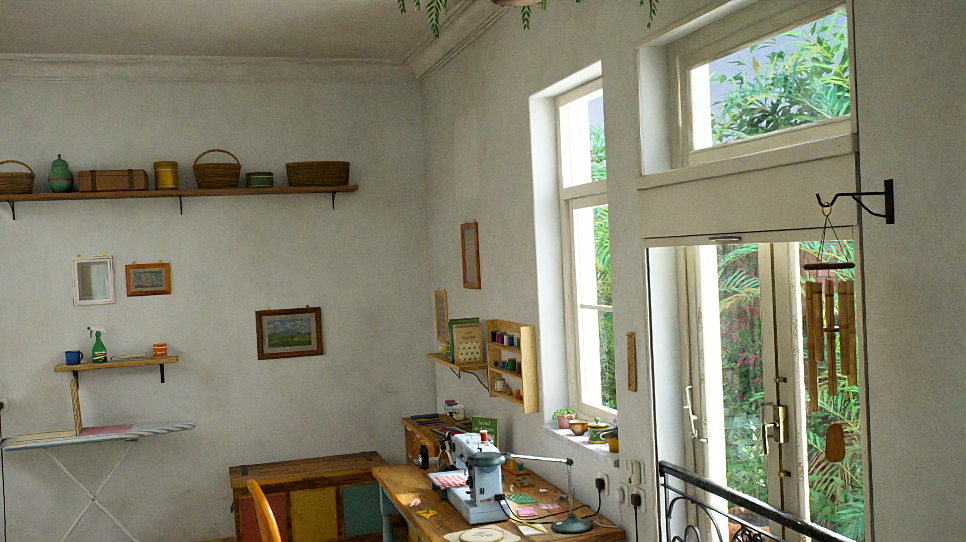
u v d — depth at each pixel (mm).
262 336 5927
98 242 5645
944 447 1934
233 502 5639
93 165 5633
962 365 1876
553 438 4161
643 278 3216
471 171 5182
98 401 5654
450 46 5316
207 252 5834
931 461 1972
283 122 5965
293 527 5475
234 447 5894
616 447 3612
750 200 2554
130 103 5692
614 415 3877
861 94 2117
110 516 5405
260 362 5937
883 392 2101
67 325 5598
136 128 5703
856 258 2160
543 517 3635
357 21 5018
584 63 3605
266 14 4784
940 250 1915
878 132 2071
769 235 2487
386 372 6179
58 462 5322
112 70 5618
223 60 5726
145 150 5720
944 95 1883
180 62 5678
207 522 5849
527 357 4301
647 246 3174
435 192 6002
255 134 5914
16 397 5520
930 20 1907
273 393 5962
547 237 4266
